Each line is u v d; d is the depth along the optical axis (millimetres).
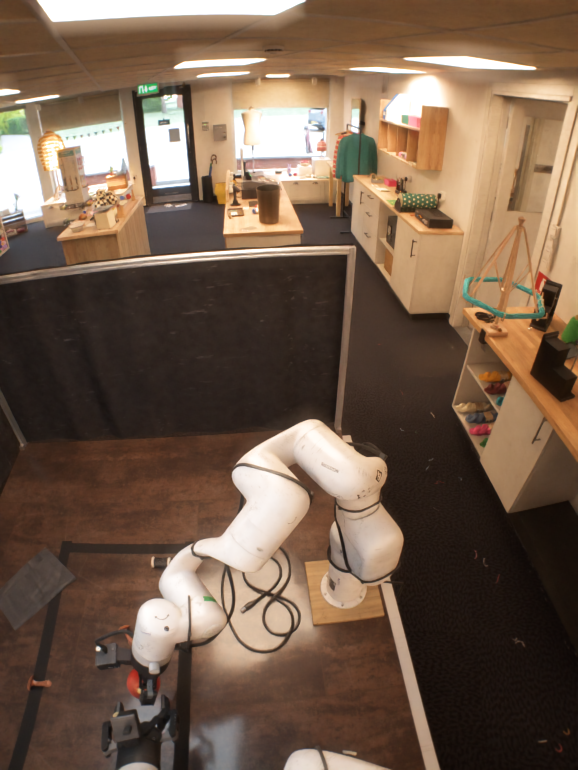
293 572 1139
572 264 2212
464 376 2745
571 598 1733
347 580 962
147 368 1395
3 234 6149
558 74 2027
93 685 863
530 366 1982
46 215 6932
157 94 6554
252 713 831
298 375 1481
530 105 2697
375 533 761
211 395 1482
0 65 1431
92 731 780
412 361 3507
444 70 3117
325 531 1246
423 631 1778
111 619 1010
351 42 1608
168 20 1005
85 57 1584
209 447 1530
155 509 1312
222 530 1253
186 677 897
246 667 923
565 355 1754
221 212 7077
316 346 1400
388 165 5199
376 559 764
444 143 3587
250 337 1367
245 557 632
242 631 1001
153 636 592
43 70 1827
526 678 1541
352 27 1229
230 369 1435
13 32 912
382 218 4578
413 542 2180
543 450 1866
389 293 4505
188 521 1278
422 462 2635
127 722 562
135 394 1457
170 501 1338
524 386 1889
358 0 834
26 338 1276
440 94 3488
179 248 5713
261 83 6625
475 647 1685
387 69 3561
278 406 1529
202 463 1469
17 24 839
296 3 840
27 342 1285
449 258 3660
